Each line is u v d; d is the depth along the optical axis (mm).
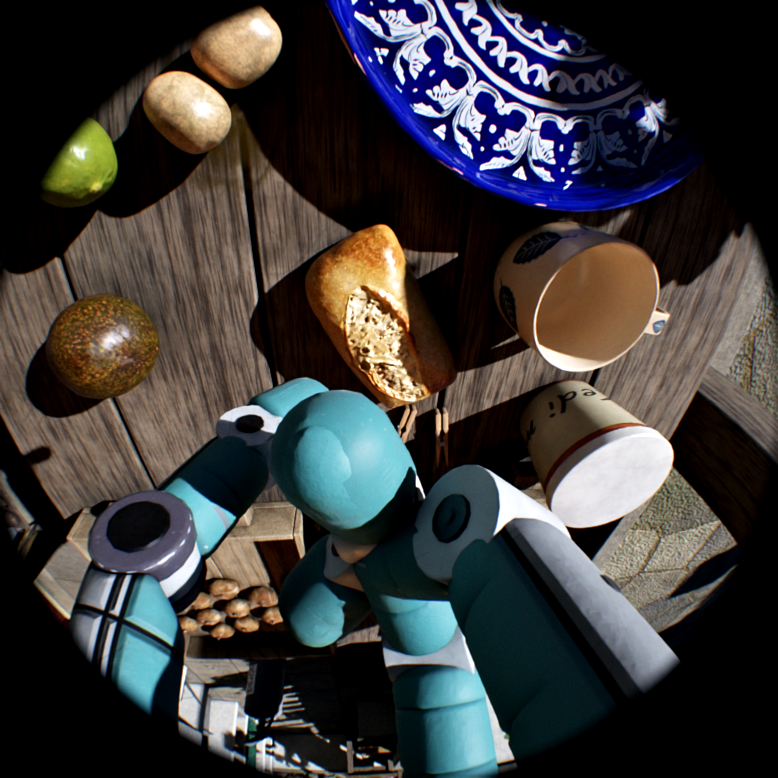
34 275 230
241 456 64
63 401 294
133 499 50
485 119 201
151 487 363
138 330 217
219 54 149
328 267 226
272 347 287
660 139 208
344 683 3062
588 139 209
